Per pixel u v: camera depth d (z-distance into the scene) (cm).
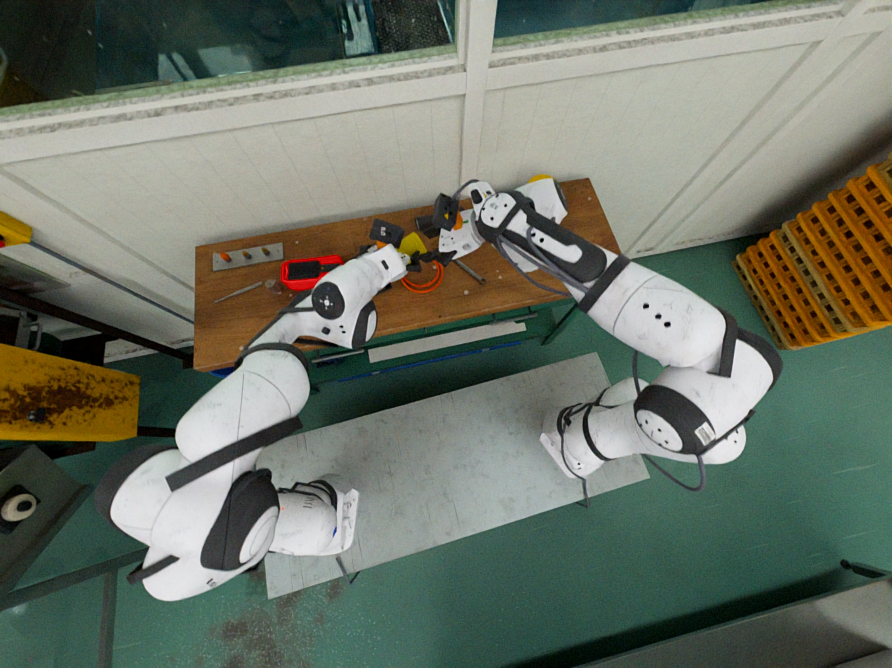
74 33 151.0
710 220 181.8
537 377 116.8
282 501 70.7
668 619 145.8
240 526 40.3
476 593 148.0
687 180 142.8
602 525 156.9
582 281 50.0
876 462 166.9
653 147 119.7
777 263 175.3
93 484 159.9
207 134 81.7
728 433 47.1
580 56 81.7
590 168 122.7
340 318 62.5
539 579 149.9
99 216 96.5
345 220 112.9
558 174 122.0
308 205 109.8
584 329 187.0
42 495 109.7
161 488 40.6
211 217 105.7
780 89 104.8
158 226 104.5
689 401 43.7
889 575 135.8
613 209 151.2
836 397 176.8
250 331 100.3
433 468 107.2
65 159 80.0
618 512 158.6
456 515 103.1
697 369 46.1
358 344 70.1
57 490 114.1
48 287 114.1
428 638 142.8
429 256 83.4
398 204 118.4
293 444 109.0
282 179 98.4
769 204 179.4
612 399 77.5
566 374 117.2
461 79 80.6
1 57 114.8
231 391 44.6
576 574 150.7
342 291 60.7
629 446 66.8
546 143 107.4
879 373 181.1
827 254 153.4
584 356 119.3
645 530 156.4
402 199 116.6
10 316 100.4
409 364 162.1
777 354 46.5
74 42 150.1
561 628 144.4
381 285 72.6
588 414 76.5
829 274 158.5
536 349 183.1
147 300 130.8
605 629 144.5
